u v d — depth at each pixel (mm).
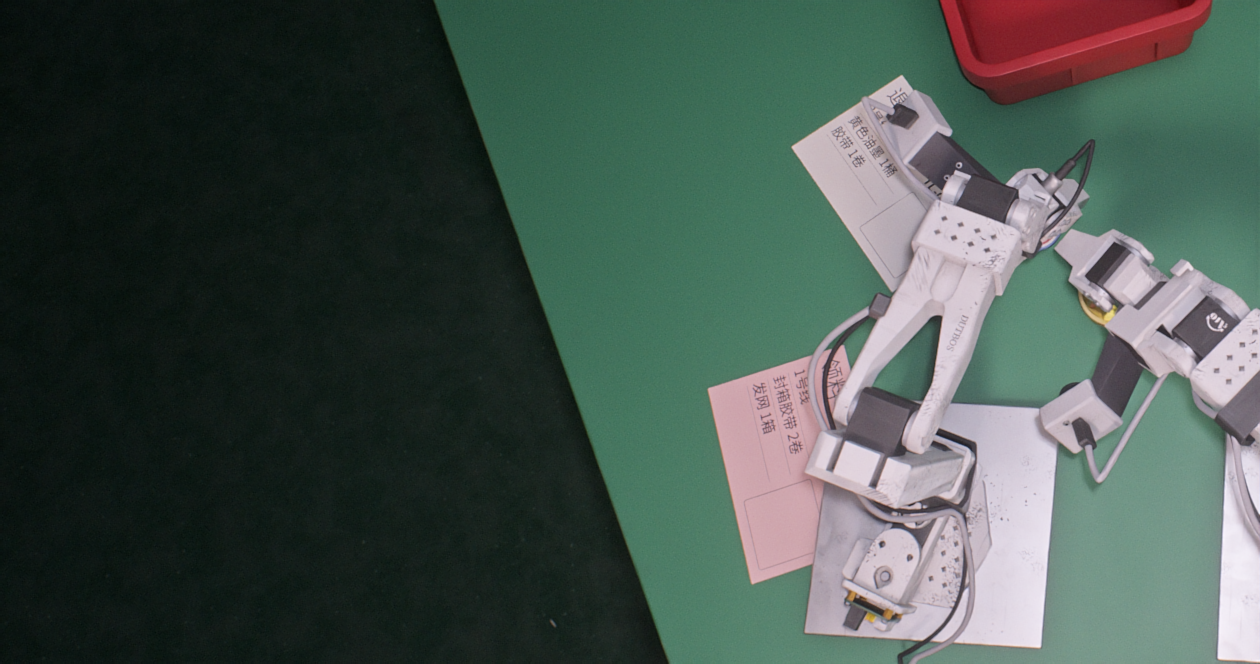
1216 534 851
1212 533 852
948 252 645
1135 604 837
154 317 1819
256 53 1949
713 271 908
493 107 948
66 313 1821
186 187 1881
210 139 1905
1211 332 643
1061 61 873
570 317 897
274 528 1728
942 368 626
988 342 892
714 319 897
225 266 1843
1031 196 739
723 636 831
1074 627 833
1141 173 932
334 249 1851
